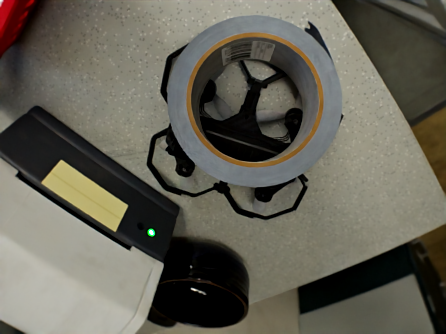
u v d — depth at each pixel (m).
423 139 1.270
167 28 0.237
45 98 0.285
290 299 1.190
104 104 0.283
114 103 0.281
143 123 0.290
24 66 0.266
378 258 1.101
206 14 0.228
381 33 1.042
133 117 0.288
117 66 0.259
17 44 0.253
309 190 0.318
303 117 0.228
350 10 1.012
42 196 0.233
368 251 0.366
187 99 0.189
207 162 0.188
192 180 0.302
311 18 0.221
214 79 0.251
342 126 0.271
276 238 0.366
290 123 0.240
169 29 0.237
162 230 0.303
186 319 0.380
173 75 0.189
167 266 0.336
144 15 0.232
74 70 0.265
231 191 0.329
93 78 0.268
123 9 0.230
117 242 0.271
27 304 0.209
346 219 0.337
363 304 1.016
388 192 0.309
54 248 0.219
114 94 0.275
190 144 0.188
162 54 0.250
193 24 0.233
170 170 0.321
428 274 1.167
